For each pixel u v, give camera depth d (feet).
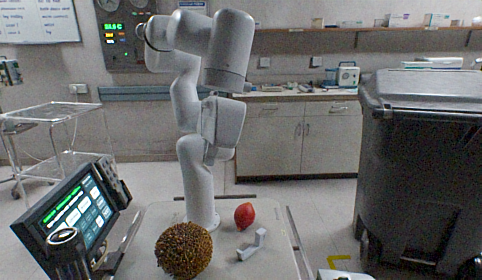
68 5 8.458
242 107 1.328
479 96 4.199
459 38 9.301
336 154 8.633
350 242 6.336
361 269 5.597
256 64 9.363
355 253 6.012
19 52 8.938
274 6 8.716
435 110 3.979
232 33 1.433
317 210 7.525
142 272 2.356
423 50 9.403
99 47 8.972
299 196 8.199
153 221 3.014
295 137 8.363
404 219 4.825
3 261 5.933
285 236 2.757
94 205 2.562
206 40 1.625
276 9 8.751
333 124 8.252
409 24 9.072
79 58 9.076
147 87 9.442
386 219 4.949
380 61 9.485
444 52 9.455
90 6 8.521
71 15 8.563
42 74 9.221
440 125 4.060
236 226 2.915
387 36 9.186
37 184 9.094
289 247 2.612
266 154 8.540
